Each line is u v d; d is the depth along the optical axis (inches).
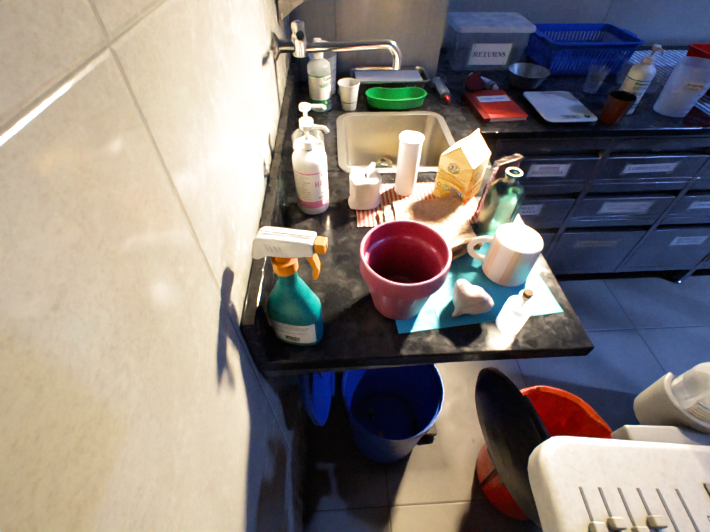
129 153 9.26
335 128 41.50
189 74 13.30
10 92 5.92
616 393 54.89
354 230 29.67
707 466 15.00
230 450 16.53
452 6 58.98
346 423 51.60
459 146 28.44
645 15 61.47
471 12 56.01
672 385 17.34
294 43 31.81
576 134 43.61
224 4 17.97
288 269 17.57
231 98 18.63
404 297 20.07
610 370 57.43
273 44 31.31
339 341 22.63
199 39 14.42
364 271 20.71
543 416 42.44
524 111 46.60
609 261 63.43
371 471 47.48
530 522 43.87
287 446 32.61
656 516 13.45
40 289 6.37
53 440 6.54
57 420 6.65
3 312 5.66
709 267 66.39
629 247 60.92
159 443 10.26
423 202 31.49
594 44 51.05
